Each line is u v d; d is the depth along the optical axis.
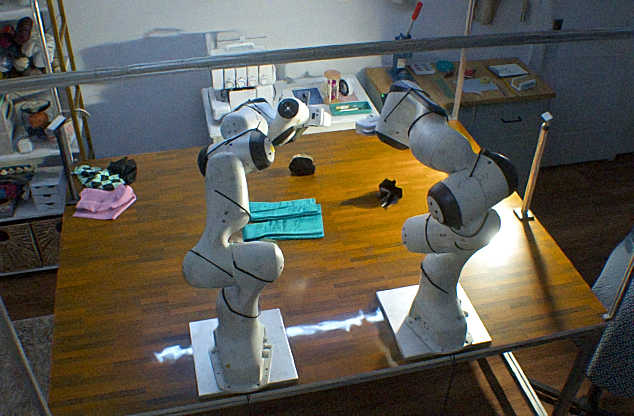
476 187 1.422
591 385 2.780
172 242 2.270
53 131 2.203
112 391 1.771
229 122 1.831
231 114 1.842
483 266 2.198
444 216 1.432
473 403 2.782
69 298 2.046
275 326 1.951
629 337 2.218
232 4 3.061
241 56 1.173
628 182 4.125
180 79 3.235
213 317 1.998
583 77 3.846
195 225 2.346
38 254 3.260
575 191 4.032
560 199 3.962
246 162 1.766
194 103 3.336
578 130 4.099
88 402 1.739
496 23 3.455
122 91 3.199
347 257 2.225
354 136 2.841
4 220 3.083
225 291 1.727
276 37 3.219
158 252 2.228
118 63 3.104
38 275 3.359
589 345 2.080
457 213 1.425
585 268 3.470
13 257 3.228
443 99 3.158
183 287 2.098
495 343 1.931
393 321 1.973
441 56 3.505
